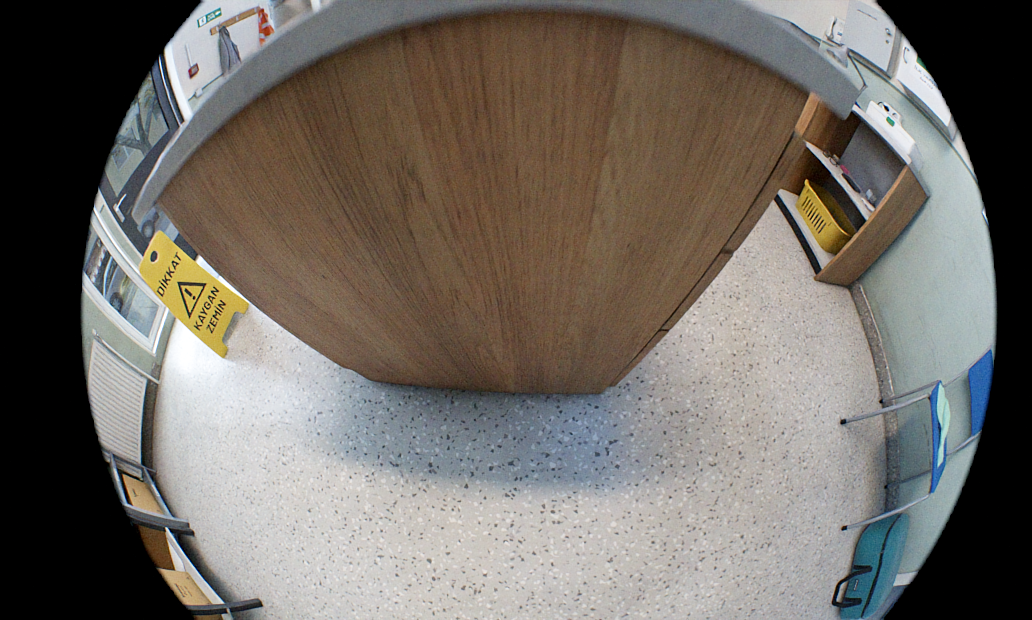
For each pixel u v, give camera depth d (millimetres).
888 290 612
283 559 386
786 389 689
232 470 490
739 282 890
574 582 472
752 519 506
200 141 65
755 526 493
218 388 631
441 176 166
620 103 120
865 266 746
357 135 130
